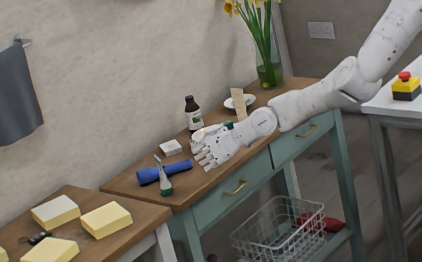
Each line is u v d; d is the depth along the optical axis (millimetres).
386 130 2917
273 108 2471
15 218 2502
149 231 2311
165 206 2371
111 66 2722
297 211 3428
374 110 2856
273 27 4620
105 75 2708
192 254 2579
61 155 2611
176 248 3028
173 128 2957
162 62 2886
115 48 2727
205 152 2523
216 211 2637
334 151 3132
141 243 2322
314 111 2348
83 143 2669
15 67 2355
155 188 2615
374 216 3669
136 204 2417
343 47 4470
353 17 4352
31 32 2486
